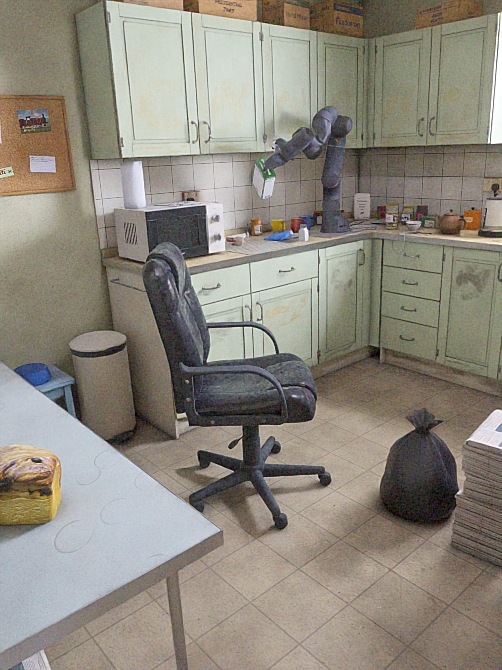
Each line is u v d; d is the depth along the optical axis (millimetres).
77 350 2743
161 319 1959
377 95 3626
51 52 2626
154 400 2999
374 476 2511
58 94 2692
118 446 2868
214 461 2557
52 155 2730
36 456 1057
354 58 3526
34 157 2674
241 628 1731
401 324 3589
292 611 1788
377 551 2040
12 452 1054
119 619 1783
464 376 3390
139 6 2532
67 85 2710
